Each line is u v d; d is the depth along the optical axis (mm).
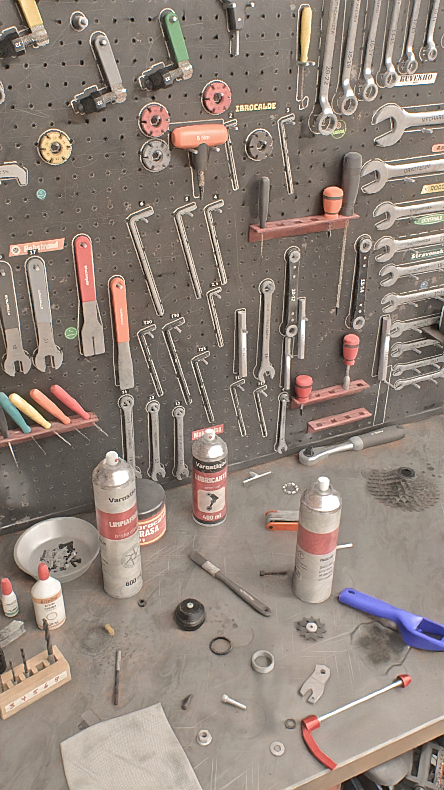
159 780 944
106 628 1150
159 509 1286
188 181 1128
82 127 1021
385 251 1364
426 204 1342
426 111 1248
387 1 1119
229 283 1253
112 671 1084
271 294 1293
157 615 1175
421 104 1237
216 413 1388
